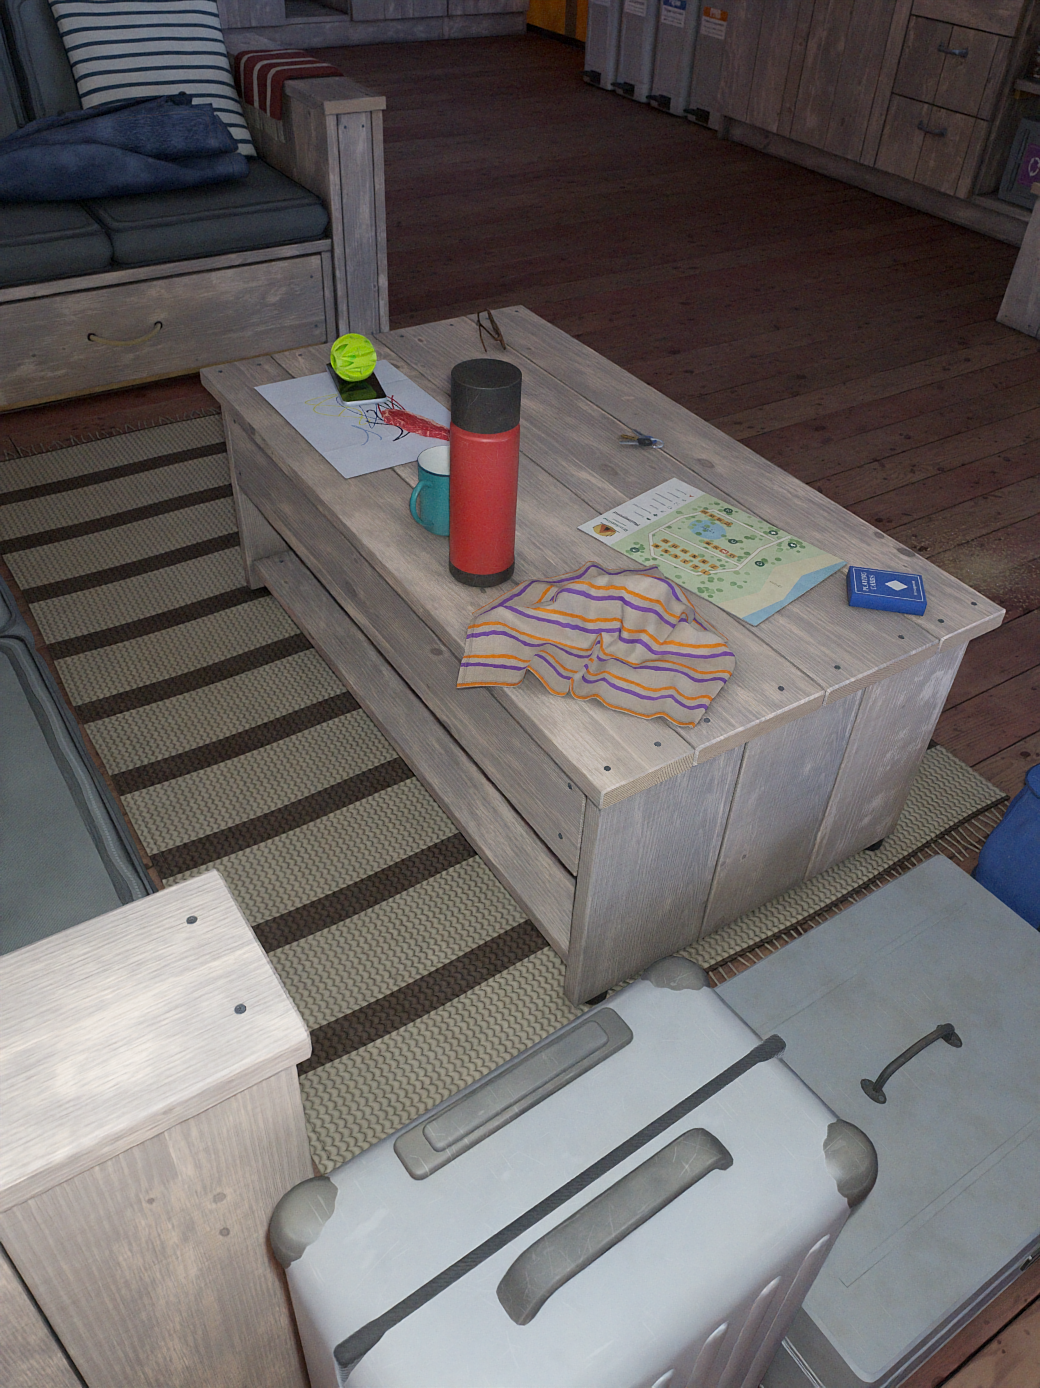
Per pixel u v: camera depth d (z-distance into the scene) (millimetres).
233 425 1826
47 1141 633
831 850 1573
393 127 4777
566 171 4379
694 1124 750
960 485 2553
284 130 2791
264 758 1748
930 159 4001
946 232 4004
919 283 3579
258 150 2971
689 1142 710
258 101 2811
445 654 1385
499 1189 710
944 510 2460
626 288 3424
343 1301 657
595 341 3096
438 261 3529
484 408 1213
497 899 1553
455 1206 700
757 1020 1185
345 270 2826
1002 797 1757
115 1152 653
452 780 1619
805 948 1261
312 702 1856
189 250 2586
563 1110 753
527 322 2030
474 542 1326
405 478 1573
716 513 1531
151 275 2573
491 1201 704
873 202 4249
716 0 4722
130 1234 725
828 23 4176
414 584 1372
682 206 4096
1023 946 1278
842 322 3289
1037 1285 1191
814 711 1303
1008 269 3724
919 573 1444
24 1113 646
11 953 730
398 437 1661
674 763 1154
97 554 2163
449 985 1440
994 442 2729
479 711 1353
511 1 6373
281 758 1750
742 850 1411
